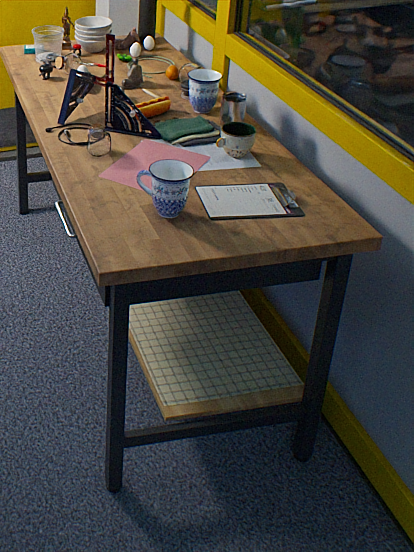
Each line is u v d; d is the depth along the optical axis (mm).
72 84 2346
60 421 2286
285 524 1943
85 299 2810
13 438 2236
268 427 2229
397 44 5140
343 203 1871
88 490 2062
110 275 1664
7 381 2447
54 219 3324
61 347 2581
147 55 2904
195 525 1952
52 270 2983
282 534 1918
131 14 3385
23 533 1954
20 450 2195
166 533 1935
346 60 4912
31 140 3949
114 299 1749
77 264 3012
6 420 2299
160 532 1939
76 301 2801
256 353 2210
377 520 1941
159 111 2378
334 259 1806
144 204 1911
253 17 3752
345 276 1825
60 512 2005
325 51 5082
